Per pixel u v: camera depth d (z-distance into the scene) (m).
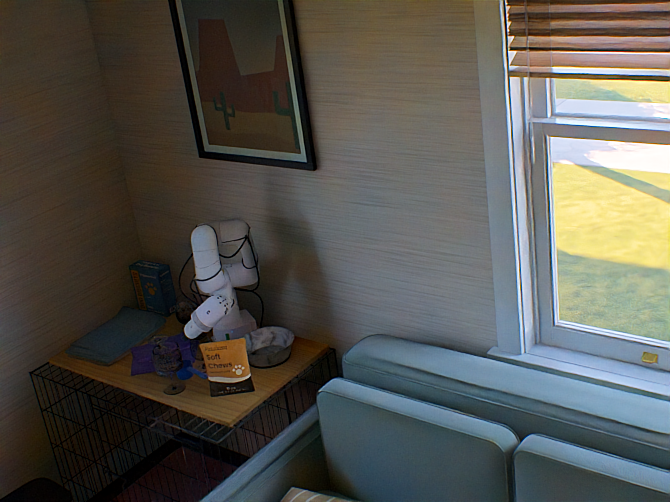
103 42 3.216
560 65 2.199
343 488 2.676
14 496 3.106
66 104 3.188
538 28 2.195
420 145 2.556
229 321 3.090
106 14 3.149
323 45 2.629
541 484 2.205
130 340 3.192
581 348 2.574
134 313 3.352
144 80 3.161
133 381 2.991
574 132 2.335
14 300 3.125
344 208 2.822
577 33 2.148
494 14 2.248
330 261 2.948
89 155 3.295
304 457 2.657
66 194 3.238
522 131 2.405
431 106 2.484
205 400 2.824
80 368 3.121
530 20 2.201
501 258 2.515
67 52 3.163
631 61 2.107
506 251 2.496
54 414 3.323
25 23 3.019
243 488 2.495
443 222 2.610
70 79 3.188
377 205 2.736
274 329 3.074
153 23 3.024
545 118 2.405
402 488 2.508
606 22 2.107
